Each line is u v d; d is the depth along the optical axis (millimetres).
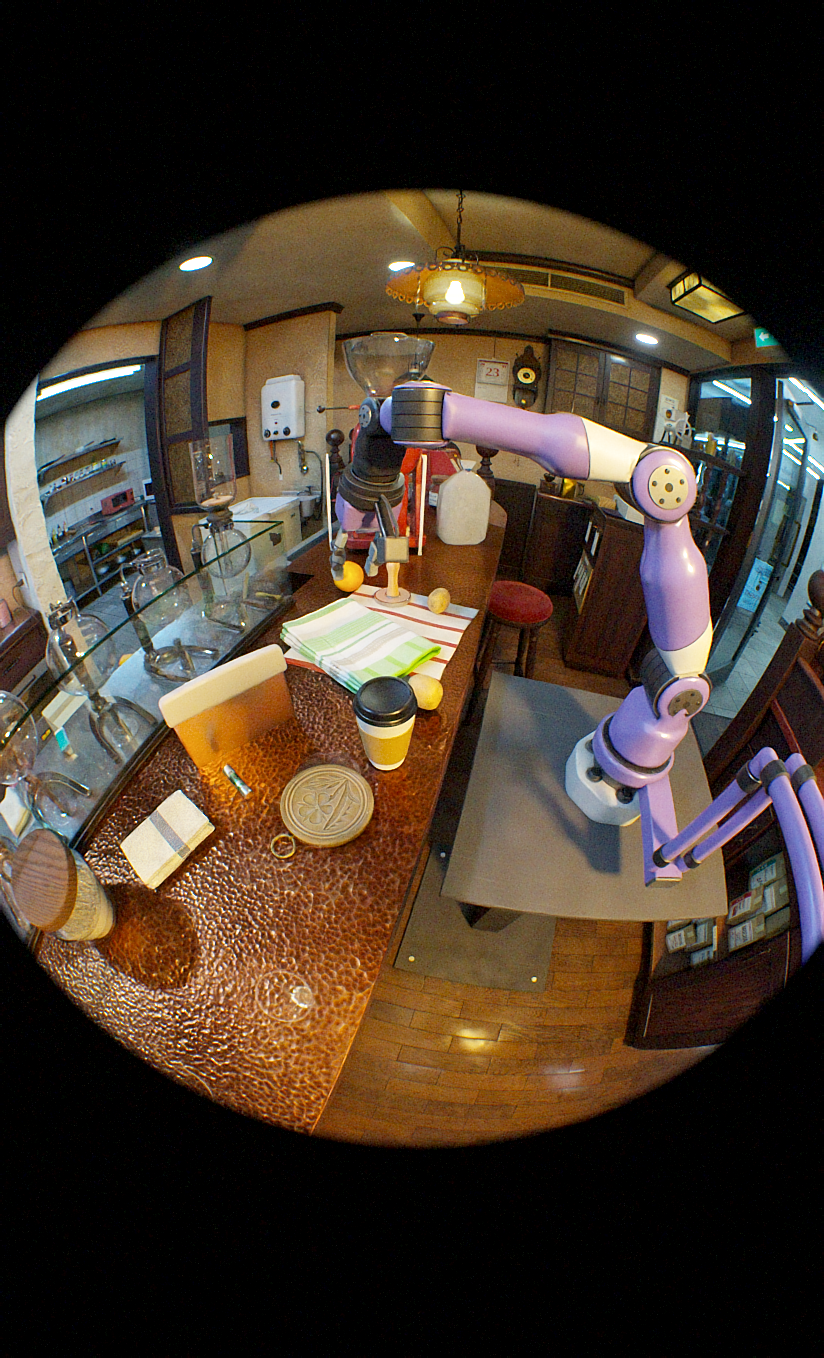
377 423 258
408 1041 707
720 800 214
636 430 1968
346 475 318
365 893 299
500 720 579
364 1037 709
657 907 322
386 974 913
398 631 610
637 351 1523
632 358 1601
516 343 2006
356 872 315
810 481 2924
